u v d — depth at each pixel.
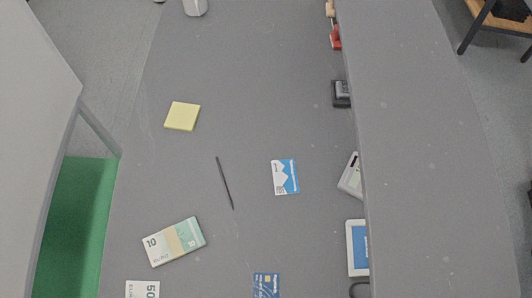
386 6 0.672
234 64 0.896
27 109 0.771
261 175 0.739
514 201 1.579
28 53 0.752
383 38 0.620
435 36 0.630
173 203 0.706
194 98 0.841
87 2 2.420
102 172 1.431
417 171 0.483
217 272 0.636
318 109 0.824
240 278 0.631
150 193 0.717
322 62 0.900
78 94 1.036
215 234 0.674
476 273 0.403
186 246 0.649
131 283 0.619
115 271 0.630
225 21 0.984
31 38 0.756
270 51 0.920
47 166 0.874
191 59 0.908
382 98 0.548
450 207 0.454
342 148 0.771
